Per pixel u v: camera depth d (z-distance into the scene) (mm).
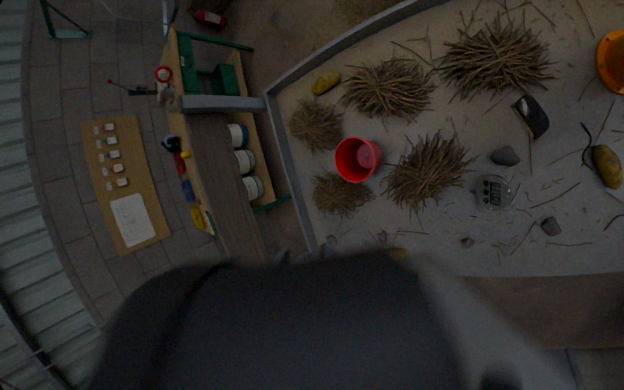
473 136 338
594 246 225
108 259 935
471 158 343
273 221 2299
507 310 1025
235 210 523
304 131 522
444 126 366
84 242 802
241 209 540
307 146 547
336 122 487
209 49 1733
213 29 1745
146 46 1157
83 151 826
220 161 494
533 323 913
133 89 1035
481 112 314
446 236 435
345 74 450
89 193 866
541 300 861
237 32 1675
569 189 244
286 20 1307
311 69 498
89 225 848
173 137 1162
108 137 965
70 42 595
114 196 1021
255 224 575
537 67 222
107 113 964
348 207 534
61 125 667
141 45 1115
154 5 1120
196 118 436
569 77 192
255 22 1492
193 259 1540
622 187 171
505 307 1031
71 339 634
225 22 1708
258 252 571
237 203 530
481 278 1100
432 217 443
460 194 389
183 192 1537
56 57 536
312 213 681
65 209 707
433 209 436
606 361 468
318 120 502
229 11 1642
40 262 587
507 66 231
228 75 1541
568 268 268
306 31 1252
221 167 496
